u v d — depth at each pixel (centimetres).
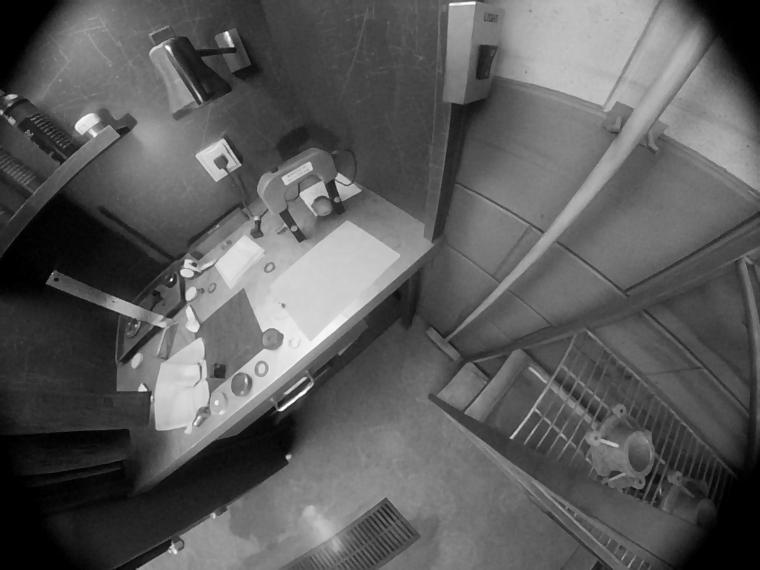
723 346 10.0
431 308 99.2
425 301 99.7
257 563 58.0
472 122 26.3
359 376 113.2
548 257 30.9
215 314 45.5
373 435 95.3
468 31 11.6
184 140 40.8
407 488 78.7
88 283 38.0
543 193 24.9
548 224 27.3
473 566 51.8
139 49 20.3
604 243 20.9
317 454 92.1
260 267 51.5
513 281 35.8
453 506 70.5
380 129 38.2
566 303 32.5
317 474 86.2
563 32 10.3
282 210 42.4
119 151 30.0
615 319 22.7
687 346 14.5
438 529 65.2
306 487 82.6
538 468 14.3
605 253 21.4
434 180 32.9
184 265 49.0
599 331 28.4
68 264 31.2
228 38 28.8
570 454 33.7
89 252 35.1
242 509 75.1
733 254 6.6
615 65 9.1
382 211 55.6
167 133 36.4
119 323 46.3
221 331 42.7
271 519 72.7
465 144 30.2
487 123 24.6
